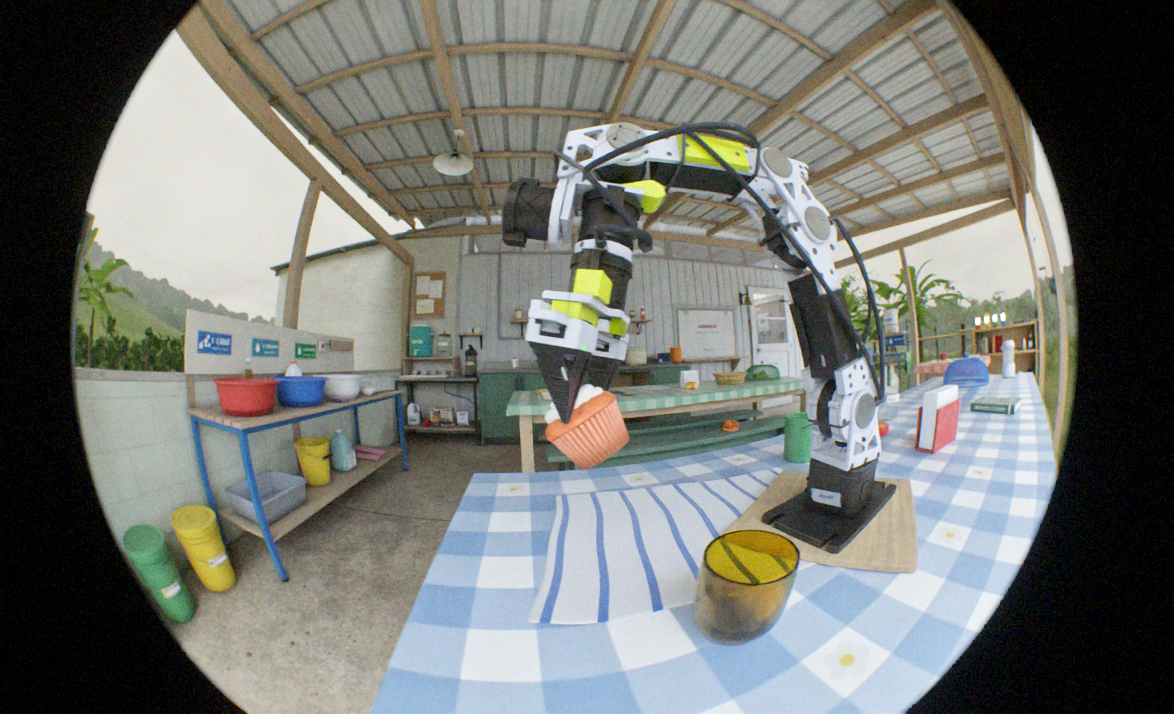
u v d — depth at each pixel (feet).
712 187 1.055
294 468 4.452
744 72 4.322
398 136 6.574
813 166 7.362
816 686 0.169
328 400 4.847
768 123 5.408
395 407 10.772
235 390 2.286
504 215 0.910
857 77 2.937
